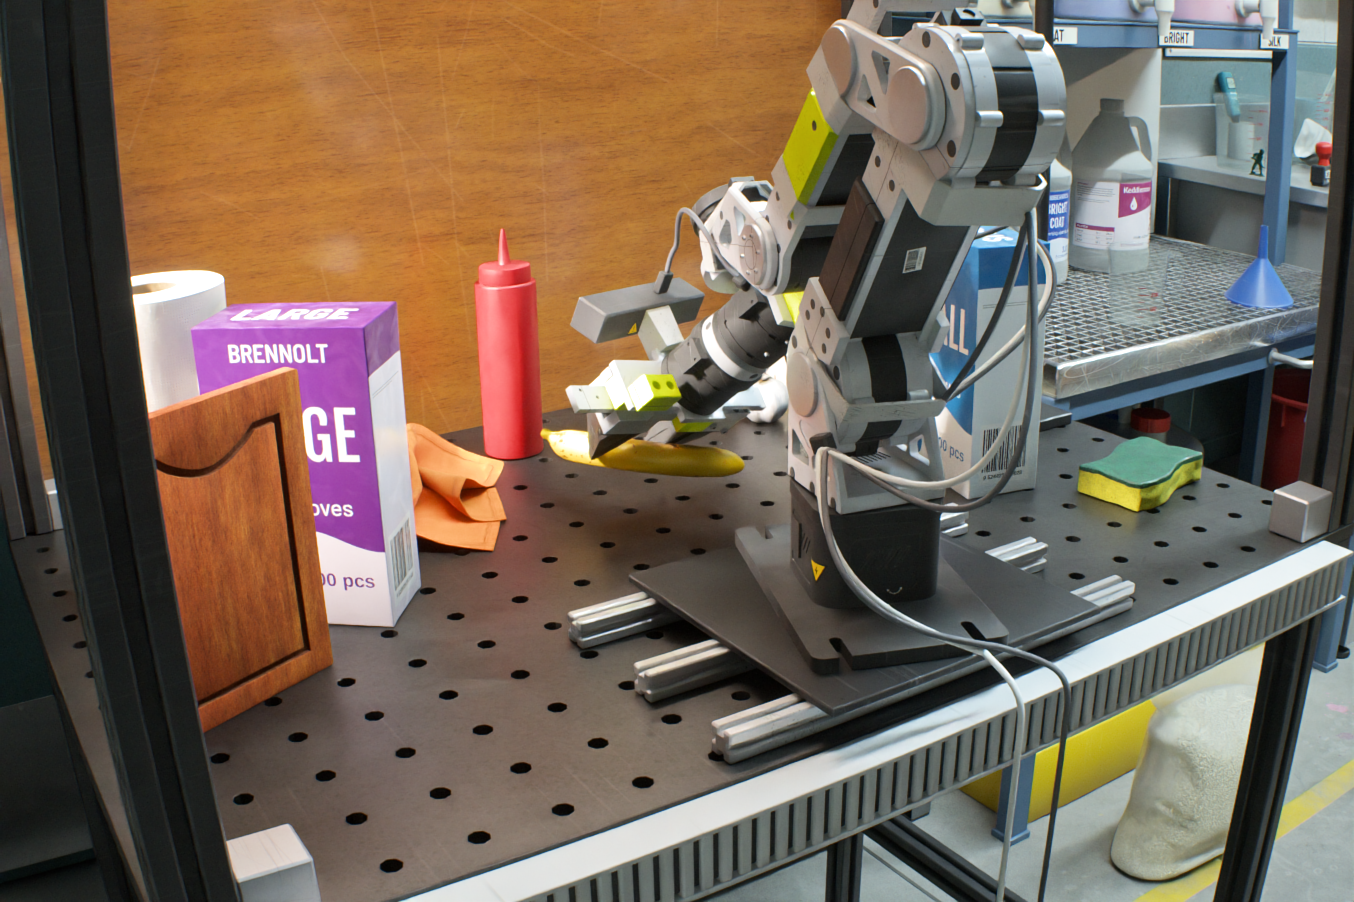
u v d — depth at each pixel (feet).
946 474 3.863
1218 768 5.999
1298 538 3.414
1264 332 6.458
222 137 3.737
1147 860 6.109
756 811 2.413
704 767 2.538
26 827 6.103
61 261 1.620
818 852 6.518
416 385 4.298
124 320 1.688
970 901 5.117
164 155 3.661
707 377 3.356
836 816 2.534
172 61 3.591
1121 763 6.958
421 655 2.975
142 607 1.832
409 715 2.730
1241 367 6.466
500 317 3.995
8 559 5.747
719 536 3.570
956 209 2.341
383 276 4.134
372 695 2.807
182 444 2.497
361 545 3.037
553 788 2.478
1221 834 6.151
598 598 3.236
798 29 4.673
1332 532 3.474
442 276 4.239
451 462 4.032
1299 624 3.588
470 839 2.344
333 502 3.007
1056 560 3.371
